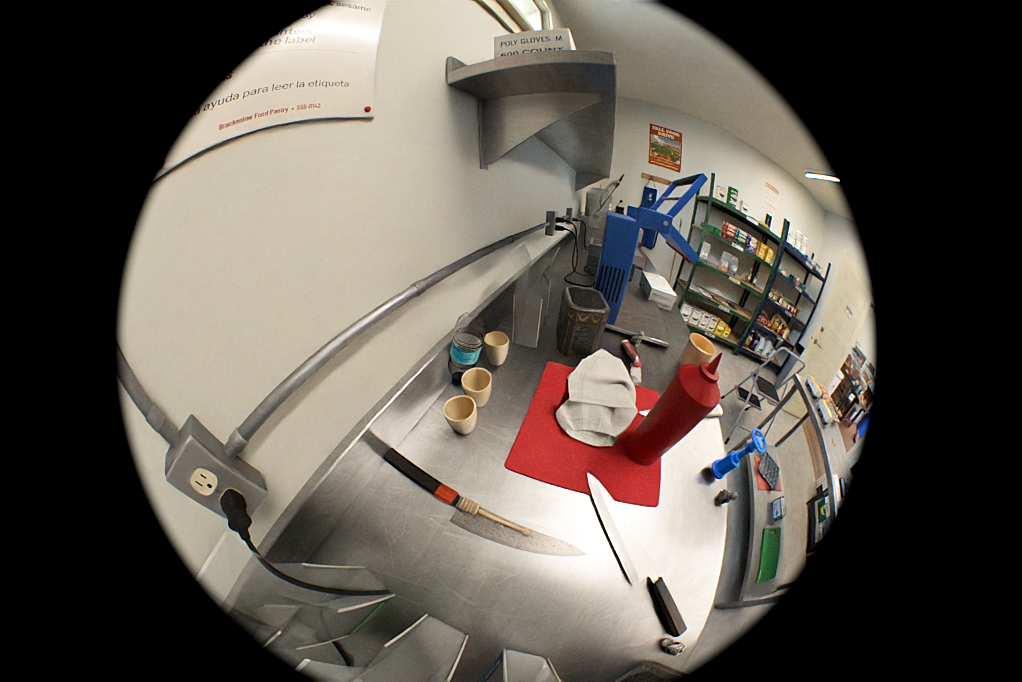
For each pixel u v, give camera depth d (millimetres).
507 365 509
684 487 240
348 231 190
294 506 151
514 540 225
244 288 100
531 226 719
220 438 78
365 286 240
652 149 1334
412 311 336
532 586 168
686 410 200
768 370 1424
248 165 50
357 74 68
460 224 372
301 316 170
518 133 282
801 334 816
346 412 254
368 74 77
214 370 79
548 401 422
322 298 189
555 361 516
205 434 57
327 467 210
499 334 502
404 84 125
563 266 1057
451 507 269
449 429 380
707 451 279
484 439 365
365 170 169
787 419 792
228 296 85
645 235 1995
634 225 404
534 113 242
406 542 216
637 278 991
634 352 496
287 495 154
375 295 260
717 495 199
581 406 383
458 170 306
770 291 1080
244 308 105
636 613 92
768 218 799
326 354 194
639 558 164
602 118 267
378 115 135
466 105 233
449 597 153
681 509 210
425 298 356
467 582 175
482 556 209
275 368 149
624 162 1624
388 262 261
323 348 194
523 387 457
